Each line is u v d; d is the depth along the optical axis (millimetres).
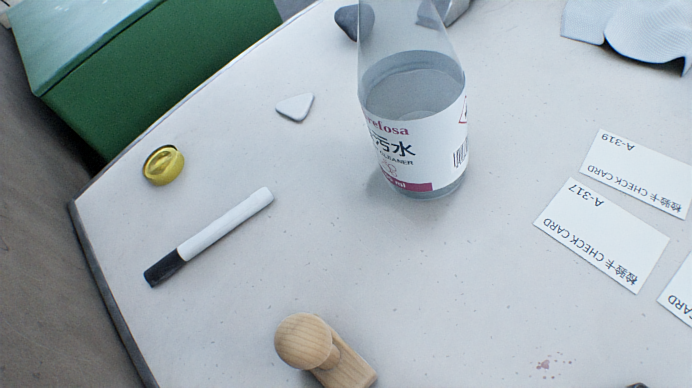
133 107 646
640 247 246
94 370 247
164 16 596
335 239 315
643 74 329
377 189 332
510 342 240
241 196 366
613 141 298
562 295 246
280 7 2238
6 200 312
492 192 303
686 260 231
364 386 235
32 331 219
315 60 456
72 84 548
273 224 338
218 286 318
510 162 314
